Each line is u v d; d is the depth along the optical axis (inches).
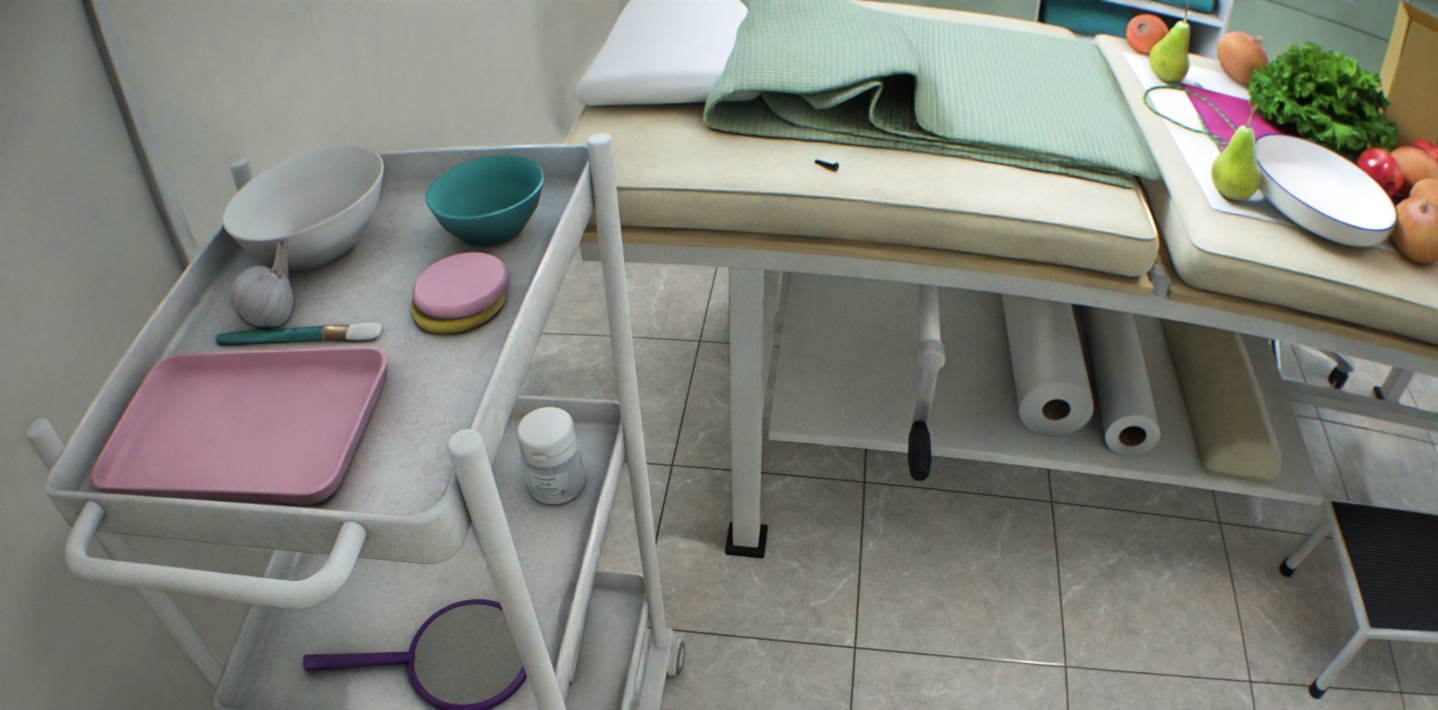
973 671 56.88
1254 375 54.60
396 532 21.58
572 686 49.19
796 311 61.01
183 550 37.06
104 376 30.22
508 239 29.65
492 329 27.20
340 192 31.06
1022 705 55.46
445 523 21.73
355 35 43.46
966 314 60.88
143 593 28.51
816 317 60.64
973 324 60.29
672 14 46.03
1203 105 46.75
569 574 37.65
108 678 32.27
